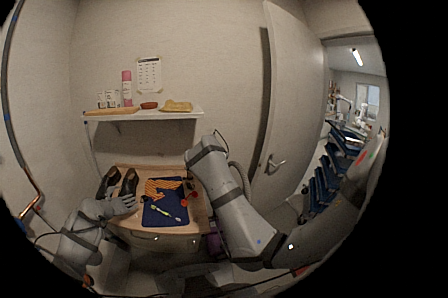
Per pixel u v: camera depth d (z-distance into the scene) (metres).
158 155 0.745
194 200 0.503
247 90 0.664
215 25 0.564
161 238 0.392
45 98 0.375
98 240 0.108
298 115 0.541
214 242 0.578
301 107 0.533
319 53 0.478
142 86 0.634
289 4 0.482
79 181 0.585
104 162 0.755
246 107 0.690
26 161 0.172
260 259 0.061
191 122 0.698
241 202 0.180
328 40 0.376
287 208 0.803
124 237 0.420
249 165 0.807
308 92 0.522
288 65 0.449
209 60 0.616
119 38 0.556
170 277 0.218
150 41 0.576
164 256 0.522
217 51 0.605
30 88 0.245
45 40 0.272
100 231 0.135
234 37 0.584
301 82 0.490
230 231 0.143
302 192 0.889
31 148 0.234
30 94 0.249
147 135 0.708
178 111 0.482
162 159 0.754
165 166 0.748
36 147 0.274
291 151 0.612
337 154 0.496
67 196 0.404
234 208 0.172
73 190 0.487
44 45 0.279
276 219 0.729
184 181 0.648
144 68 0.610
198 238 0.399
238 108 0.689
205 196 0.871
